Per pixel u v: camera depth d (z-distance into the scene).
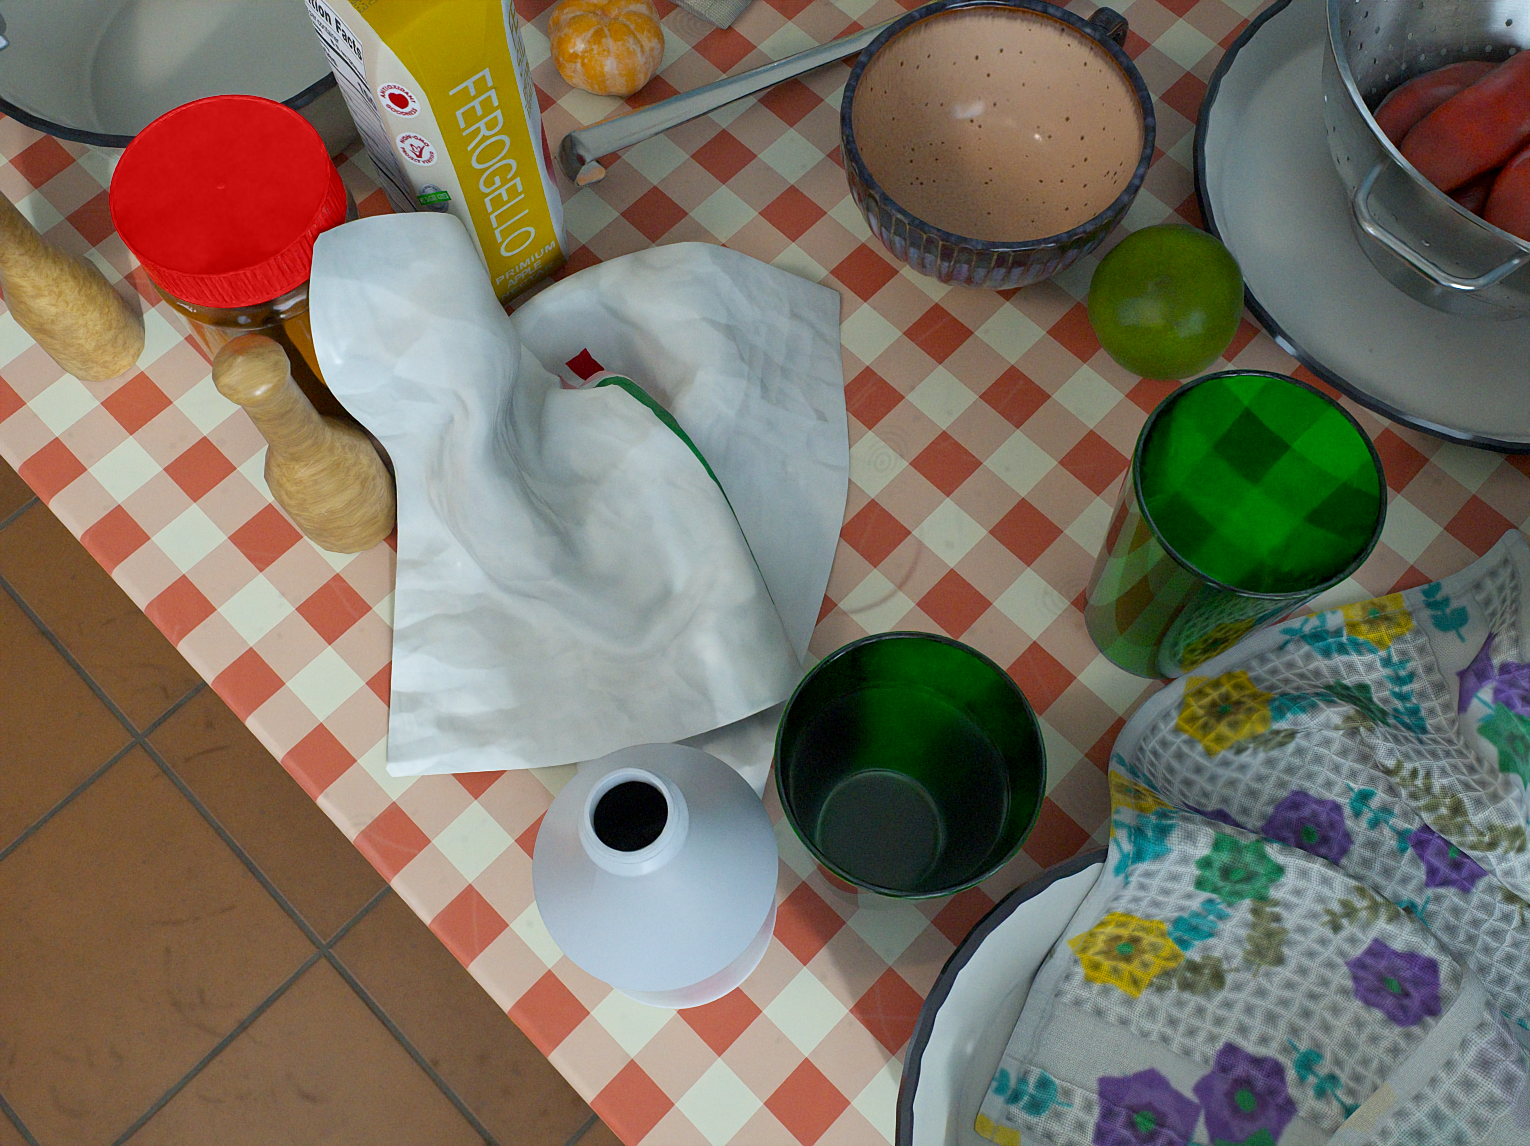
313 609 0.618
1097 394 0.656
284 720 0.600
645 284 0.617
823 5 0.739
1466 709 0.575
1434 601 0.616
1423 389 0.651
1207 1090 0.538
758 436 0.619
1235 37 0.731
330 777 0.591
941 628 0.615
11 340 0.667
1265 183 0.692
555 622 0.607
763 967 0.563
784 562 0.621
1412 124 0.646
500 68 0.532
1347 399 0.655
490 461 0.562
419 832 0.583
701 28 0.733
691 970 0.441
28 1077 1.281
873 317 0.671
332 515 0.586
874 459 0.644
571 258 0.683
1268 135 0.703
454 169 0.558
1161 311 0.598
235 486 0.639
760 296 0.639
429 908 0.571
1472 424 0.645
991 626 0.615
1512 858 0.555
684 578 0.590
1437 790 0.563
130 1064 1.285
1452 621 0.611
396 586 0.612
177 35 0.726
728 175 0.700
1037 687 0.605
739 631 0.570
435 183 0.568
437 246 0.555
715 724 0.568
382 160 0.592
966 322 0.670
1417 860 0.570
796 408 0.635
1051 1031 0.547
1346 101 0.576
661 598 0.588
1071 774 0.591
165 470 0.642
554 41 0.690
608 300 0.626
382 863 0.579
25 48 0.677
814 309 0.660
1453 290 0.531
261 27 0.728
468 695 0.594
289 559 0.626
